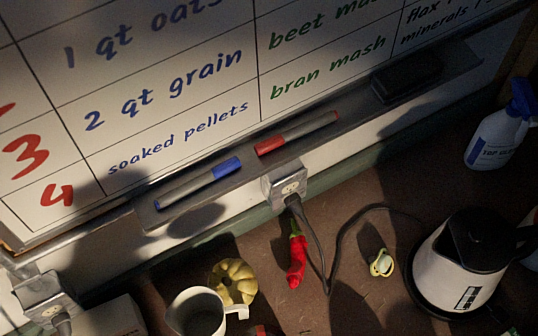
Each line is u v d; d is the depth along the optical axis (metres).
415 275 1.218
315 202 1.342
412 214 1.325
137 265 1.227
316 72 0.940
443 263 1.090
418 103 1.259
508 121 1.207
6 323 1.129
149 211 0.950
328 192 1.351
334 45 0.904
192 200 0.956
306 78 0.940
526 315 1.229
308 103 1.005
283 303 1.250
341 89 1.015
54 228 0.922
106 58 0.690
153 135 0.858
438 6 0.963
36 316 1.043
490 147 1.271
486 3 1.035
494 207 1.328
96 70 0.697
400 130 1.343
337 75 0.980
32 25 0.602
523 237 1.085
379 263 1.245
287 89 0.938
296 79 0.928
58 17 0.610
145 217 0.946
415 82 1.005
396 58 1.033
